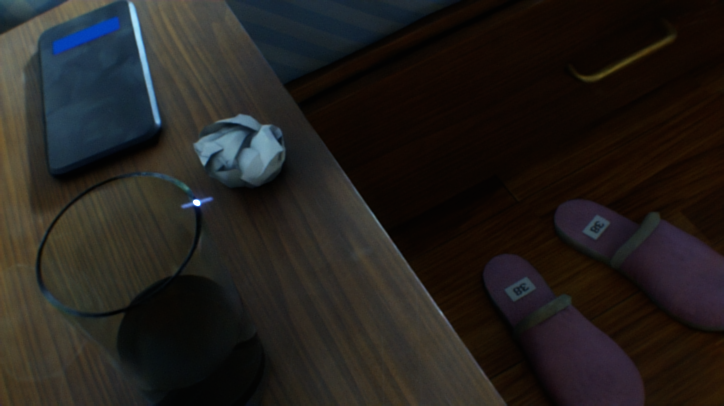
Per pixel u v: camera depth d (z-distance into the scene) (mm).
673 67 1099
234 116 514
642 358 933
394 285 415
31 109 559
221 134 463
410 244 1095
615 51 1022
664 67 1090
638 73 1072
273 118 506
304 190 465
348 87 881
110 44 571
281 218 456
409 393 377
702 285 921
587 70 1021
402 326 400
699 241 959
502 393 941
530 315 919
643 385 883
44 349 430
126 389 406
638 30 1016
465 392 372
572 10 941
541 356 910
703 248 950
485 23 904
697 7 1040
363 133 918
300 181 470
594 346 897
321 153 480
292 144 489
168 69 555
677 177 1079
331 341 402
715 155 1089
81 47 576
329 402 382
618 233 1020
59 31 595
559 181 1112
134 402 400
